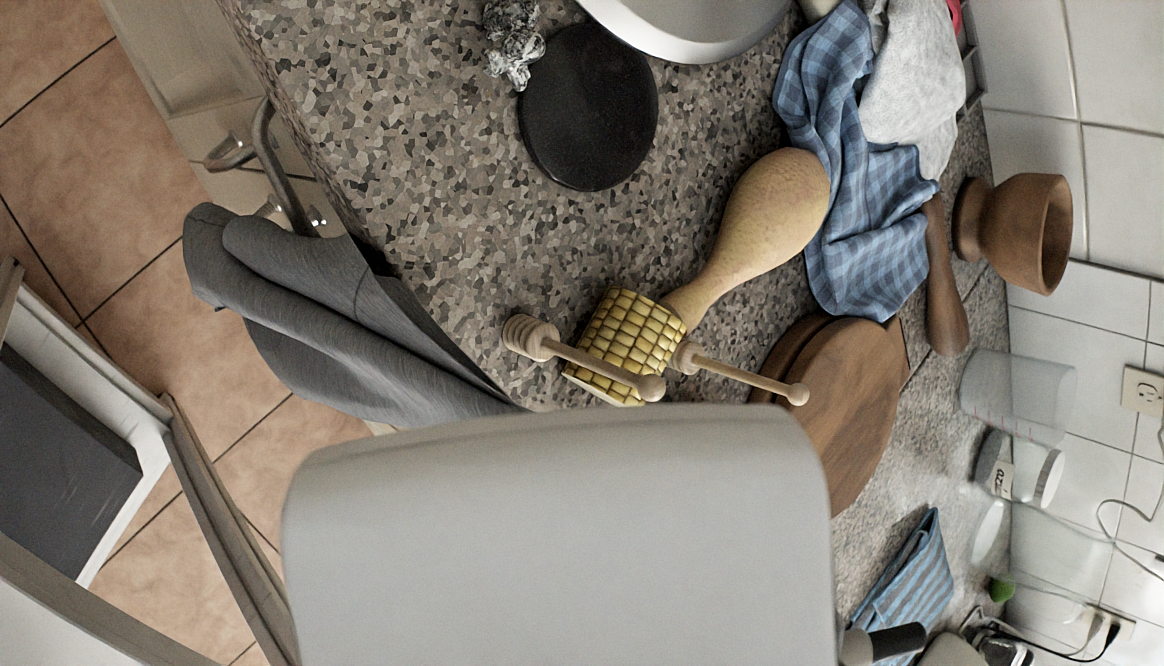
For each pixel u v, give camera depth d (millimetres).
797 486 83
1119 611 1005
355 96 333
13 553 303
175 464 905
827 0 478
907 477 777
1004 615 1288
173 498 1155
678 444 85
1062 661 1220
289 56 308
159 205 1048
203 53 545
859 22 484
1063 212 690
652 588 81
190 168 1067
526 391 433
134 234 1031
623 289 425
